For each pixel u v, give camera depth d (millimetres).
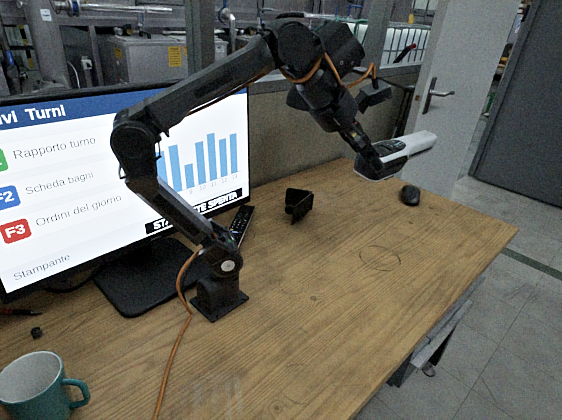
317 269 883
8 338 650
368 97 607
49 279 613
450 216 1165
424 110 1512
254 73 536
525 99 2874
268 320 732
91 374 602
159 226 740
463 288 863
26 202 547
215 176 807
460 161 2260
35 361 530
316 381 623
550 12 2604
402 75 1635
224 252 662
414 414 1347
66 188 582
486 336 1702
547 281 2098
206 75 519
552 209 2912
